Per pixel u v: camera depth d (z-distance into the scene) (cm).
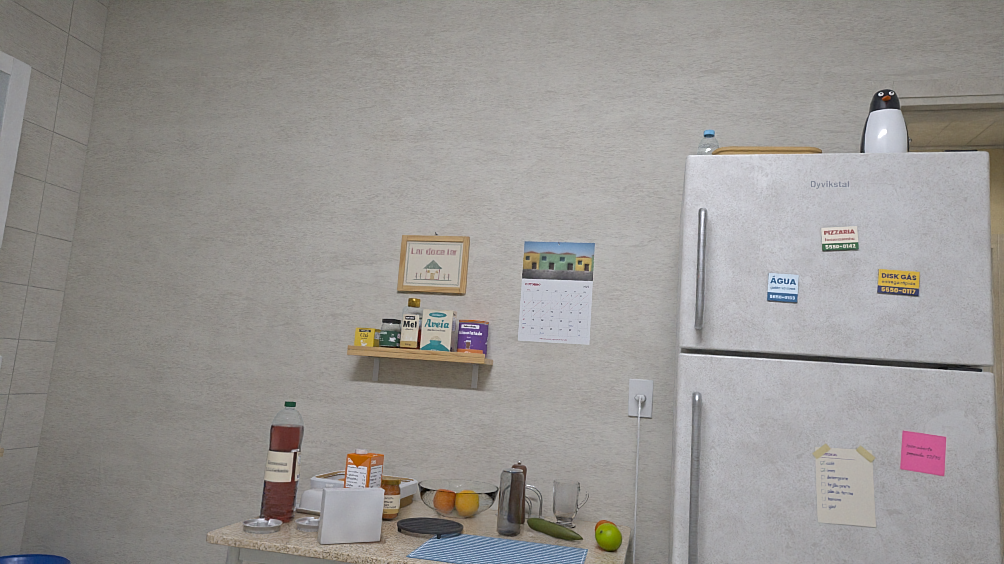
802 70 220.5
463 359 219.7
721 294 149.7
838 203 147.0
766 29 225.1
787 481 141.3
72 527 257.0
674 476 148.3
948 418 136.5
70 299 272.6
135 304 265.4
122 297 267.2
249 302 254.2
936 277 140.6
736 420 145.2
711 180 153.8
